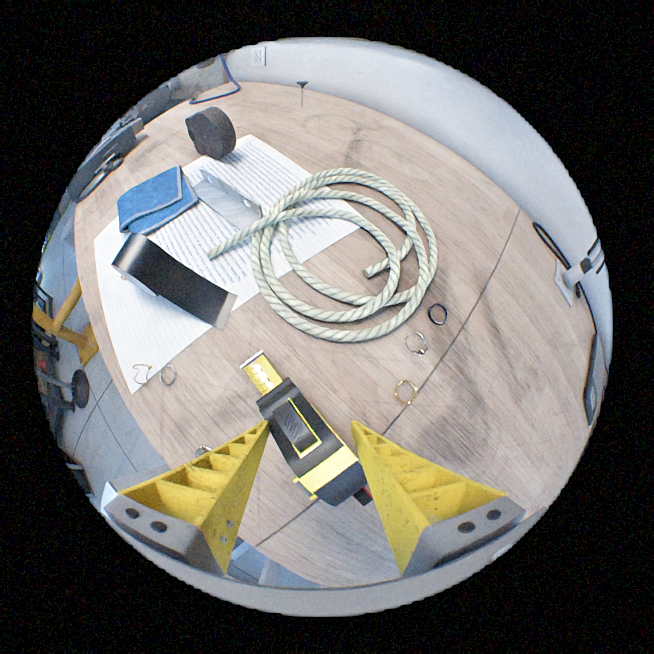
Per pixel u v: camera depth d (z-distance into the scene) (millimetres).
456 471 181
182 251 233
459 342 218
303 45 234
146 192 238
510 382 208
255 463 101
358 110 351
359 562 150
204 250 233
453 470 181
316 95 375
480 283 240
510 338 222
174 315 211
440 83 207
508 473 177
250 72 396
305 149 292
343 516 167
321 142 300
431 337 218
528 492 164
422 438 191
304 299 223
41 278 1125
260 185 264
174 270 192
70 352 1014
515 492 167
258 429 129
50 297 1066
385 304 218
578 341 230
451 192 284
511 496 166
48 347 897
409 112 318
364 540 159
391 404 199
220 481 68
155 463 905
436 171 297
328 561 150
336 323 217
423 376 207
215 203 246
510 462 181
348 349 211
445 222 263
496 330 224
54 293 1128
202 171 243
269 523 162
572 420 191
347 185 270
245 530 157
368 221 244
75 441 827
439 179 291
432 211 267
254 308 218
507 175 279
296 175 271
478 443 189
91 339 1029
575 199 160
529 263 259
